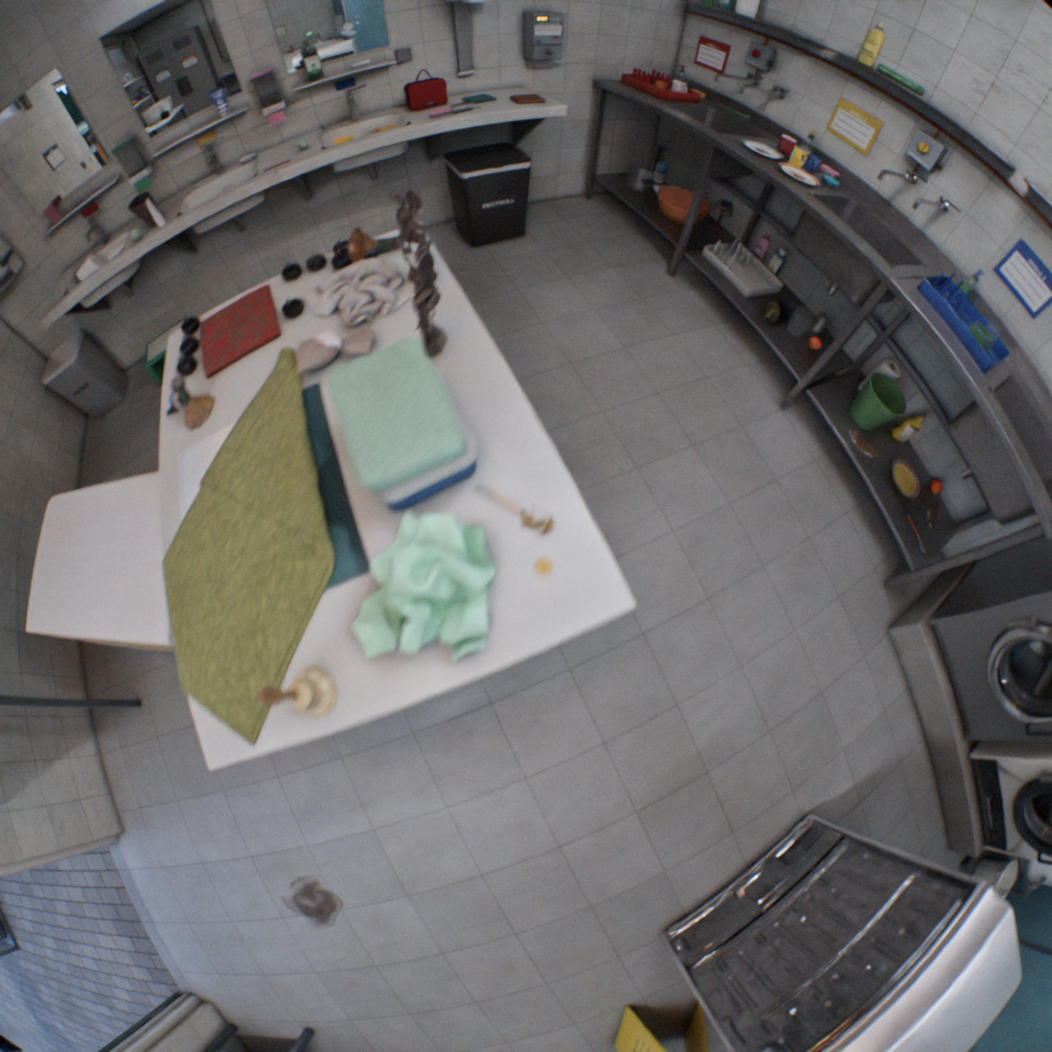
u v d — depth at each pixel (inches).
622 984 38.68
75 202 36.64
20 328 47.25
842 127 38.02
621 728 52.88
